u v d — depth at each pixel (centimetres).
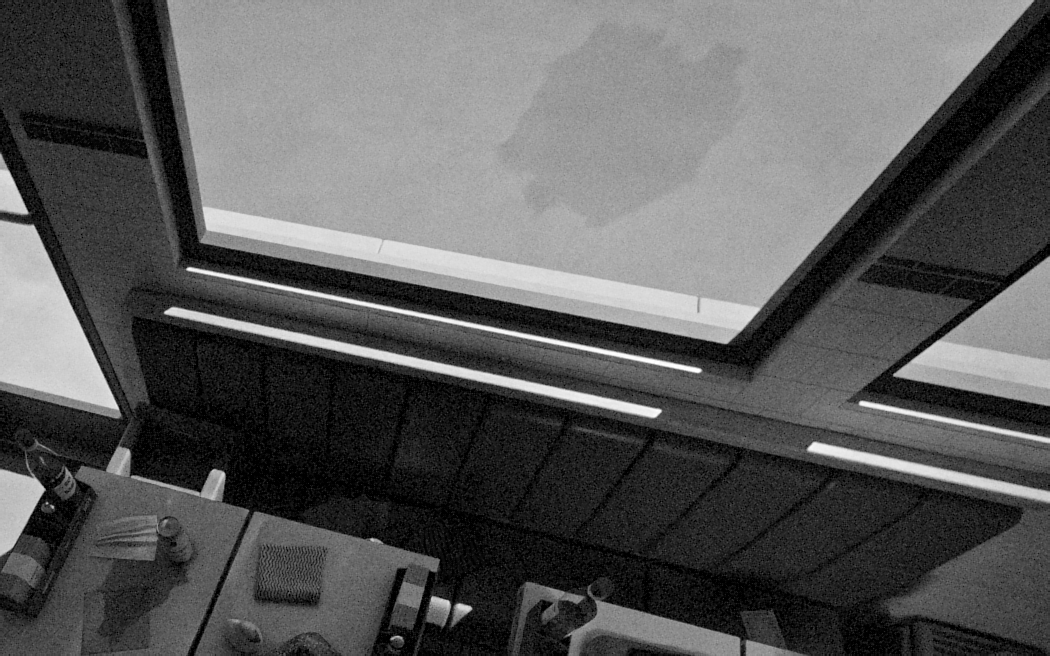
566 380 117.4
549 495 136.7
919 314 88.5
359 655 109.5
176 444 155.5
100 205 115.9
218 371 136.1
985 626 149.4
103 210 116.8
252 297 125.3
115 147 103.2
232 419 148.2
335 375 128.3
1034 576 129.0
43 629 113.1
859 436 110.7
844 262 88.8
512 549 151.7
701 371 108.9
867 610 158.4
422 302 118.1
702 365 109.5
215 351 131.4
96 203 115.8
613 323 109.2
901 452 108.3
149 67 93.9
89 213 118.5
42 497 118.2
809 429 111.0
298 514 157.2
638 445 118.1
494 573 148.0
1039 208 73.4
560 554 151.1
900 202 80.2
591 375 116.8
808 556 128.3
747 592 145.9
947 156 74.6
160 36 89.4
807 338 97.0
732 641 109.2
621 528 139.1
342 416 136.0
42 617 114.2
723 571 142.1
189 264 124.7
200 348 132.0
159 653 110.5
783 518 122.8
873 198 81.0
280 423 144.2
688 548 138.2
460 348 120.6
